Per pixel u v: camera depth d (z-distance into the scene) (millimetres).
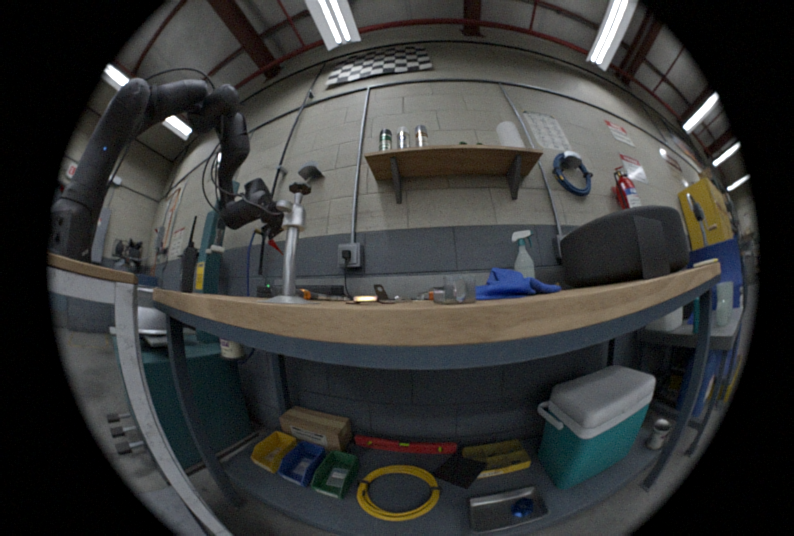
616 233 310
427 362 169
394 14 1163
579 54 1050
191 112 249
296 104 1256
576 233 443
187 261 306
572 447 265
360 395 794
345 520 221
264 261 988
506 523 162
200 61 806
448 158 791
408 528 208
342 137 1064
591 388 371
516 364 725
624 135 791
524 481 314
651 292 131
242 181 1163
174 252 1246
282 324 194
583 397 347
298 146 1116
